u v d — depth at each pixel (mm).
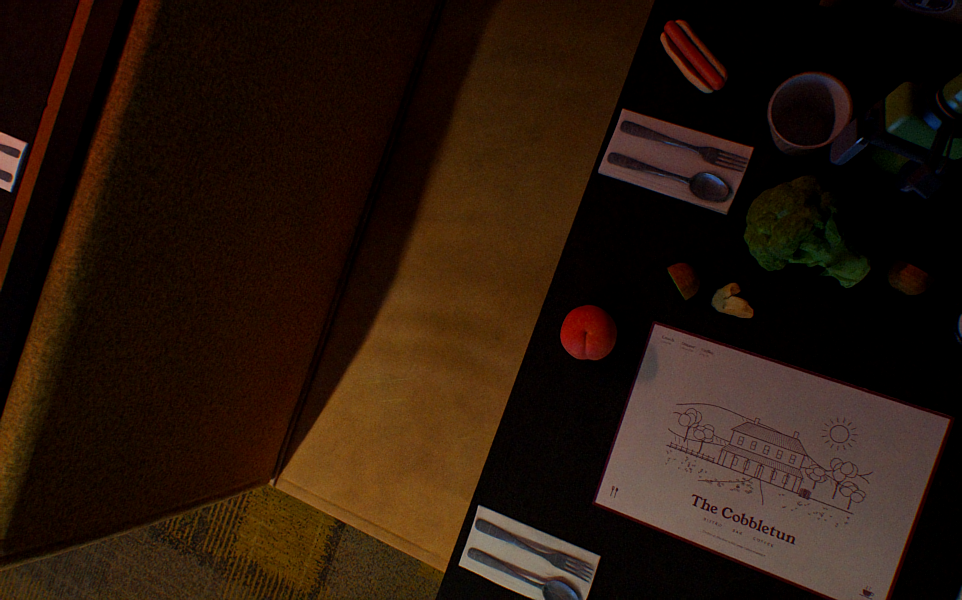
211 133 1090
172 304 1141
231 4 1040
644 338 1165
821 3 1084
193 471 1350
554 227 1523
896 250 1070
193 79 1025
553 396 1202
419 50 1600
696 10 1164
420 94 1617
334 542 2107
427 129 1609
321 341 1658
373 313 1628
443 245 1592
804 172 1109
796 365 1101
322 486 1645
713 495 1125
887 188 1077
